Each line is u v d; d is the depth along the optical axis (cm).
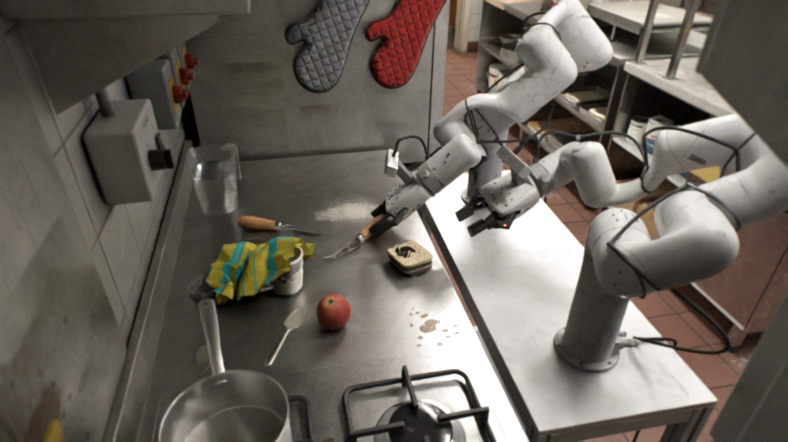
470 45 603.2
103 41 64.4
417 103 163.3
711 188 82.1
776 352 41.6
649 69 244.5
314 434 79.7
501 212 109.8
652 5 237.8
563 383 97.9
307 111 156.9
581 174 106.1
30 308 55.4
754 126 38.0
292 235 125.6
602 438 183.1
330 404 84.3
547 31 109.4
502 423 82.5
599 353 99.4
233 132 155.4
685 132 92.1
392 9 146.4
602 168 104.9
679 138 94.6
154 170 83.9
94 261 75.8
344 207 136.8
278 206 136.8
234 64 145.1
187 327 99.3
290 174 152.0
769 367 42.4
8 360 50.4
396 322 101.1
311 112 157.4
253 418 76.4
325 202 138.9
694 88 221.9
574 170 106.8
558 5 113.8
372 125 164.0
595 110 303.0
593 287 92.8
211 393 74.7
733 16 38.8
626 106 266.3
